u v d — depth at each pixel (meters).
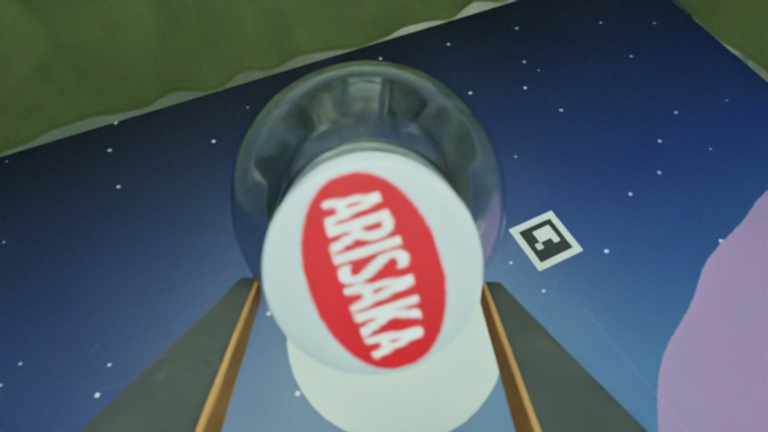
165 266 0.560
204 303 0.540
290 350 0.517
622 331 0.535
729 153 0.659
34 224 0.582
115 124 0.658
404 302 0.081
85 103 0.645
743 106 0.701
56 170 0.620
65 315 0.529
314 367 0.509
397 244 0.079
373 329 0.082
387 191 0.078
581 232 0.595
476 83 0.711
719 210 0.615
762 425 0.492
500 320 0.140
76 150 0.636
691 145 0.664
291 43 0.706
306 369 0.508
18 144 0.633
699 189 0.629
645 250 0.585
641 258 0.579
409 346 0.082
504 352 0.130
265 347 0.518
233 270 0.559
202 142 0.647
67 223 0.584
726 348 0.529
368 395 0.497
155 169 0.624
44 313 0.530
